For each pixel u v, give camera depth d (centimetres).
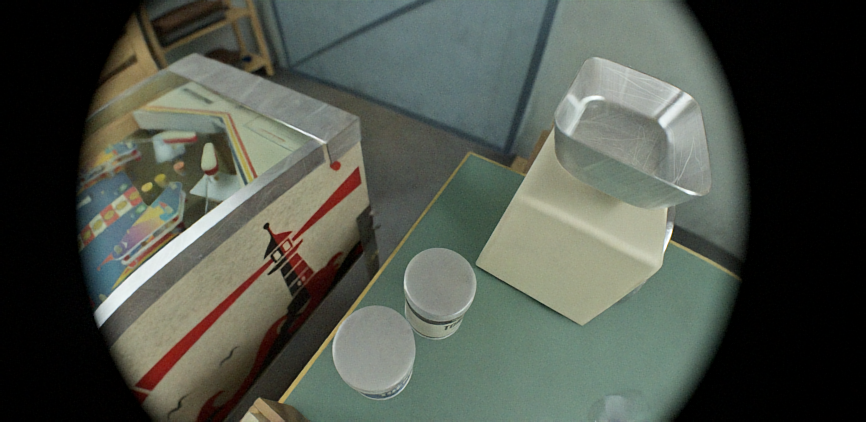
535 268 33.1
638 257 24.0
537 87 156.9
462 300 29.2
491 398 30.9
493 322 36.3
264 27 244.0
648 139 27.9
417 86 192.6
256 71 259.9
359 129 52.3
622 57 124.0
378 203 163.8
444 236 44.2
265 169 45.2
